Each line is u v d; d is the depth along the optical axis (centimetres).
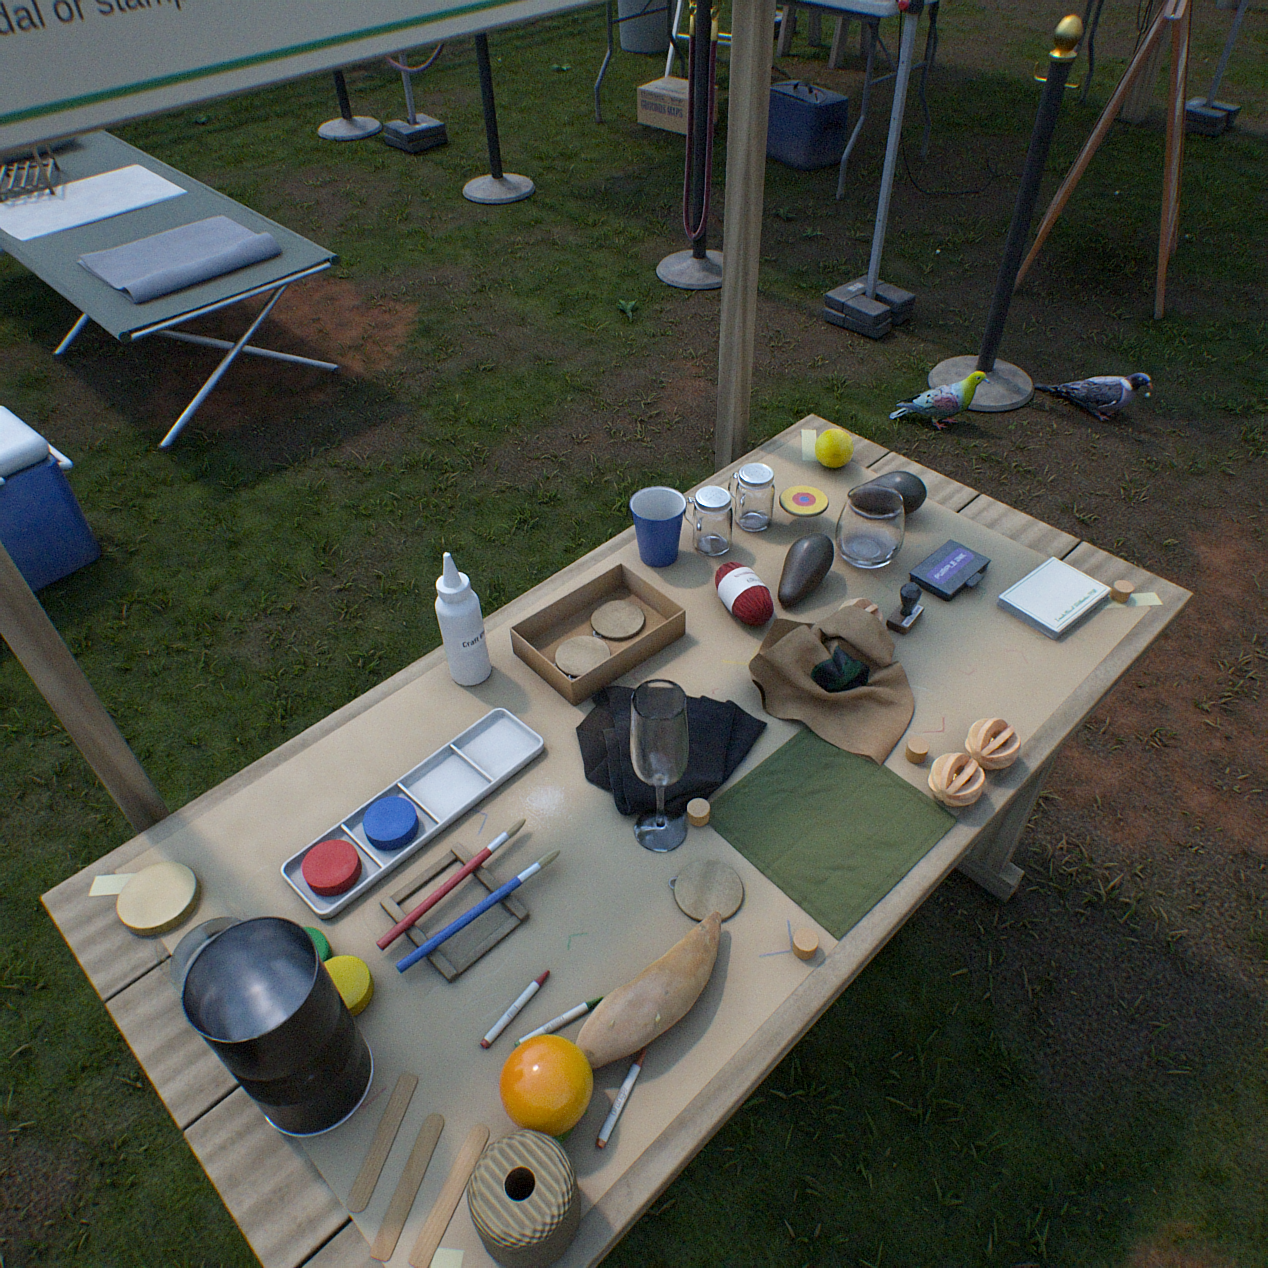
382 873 102.4
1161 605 130.3
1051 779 196.1
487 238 392.0
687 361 318.4
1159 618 128.6
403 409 301.3
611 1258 138.5
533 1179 76.5
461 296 355.6
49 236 297.1
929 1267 136.8
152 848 106.5
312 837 107.0
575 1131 84.8
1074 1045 158.3
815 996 93.0
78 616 237.1
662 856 104.3
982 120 480.1
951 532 142.2
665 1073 88.1
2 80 69.4
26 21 68.7
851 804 108.3
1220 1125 149.2
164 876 102.3
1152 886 178.5
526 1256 73.5
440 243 389.5
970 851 176.6
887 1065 156.7
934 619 129.3
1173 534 250.1
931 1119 150.8
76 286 270.9
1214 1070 155.0
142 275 272.7
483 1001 93.3
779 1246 139.1
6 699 218.0
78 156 348.1
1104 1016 161.6
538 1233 72.1
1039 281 352.3
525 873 100.8
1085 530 252.0
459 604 114.0
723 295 146.1
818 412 294.8
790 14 554.6
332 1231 79.8
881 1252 138.3
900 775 111.2
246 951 80.1
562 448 284.1
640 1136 84.4
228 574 247.1
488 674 123.2
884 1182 144.6
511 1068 81.4
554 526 258.1
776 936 97.4
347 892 101.8
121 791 109.1
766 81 125.6
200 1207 144.3
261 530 259.6
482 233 395.6
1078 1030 160.1
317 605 238.0
